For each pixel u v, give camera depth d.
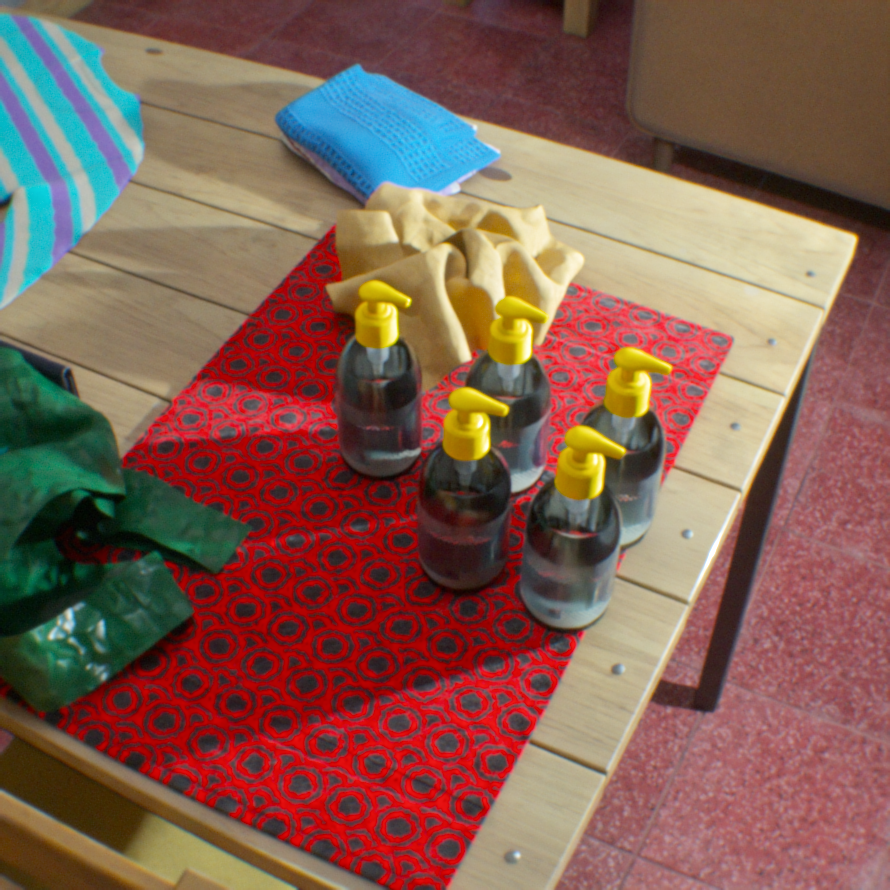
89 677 0.864
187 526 0.970
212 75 1.447
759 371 1.110
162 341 1.132
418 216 1.147
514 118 2.791
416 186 1.250
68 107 1.400
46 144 1.348
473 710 0.872
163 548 0.963
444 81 2.900
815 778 1.690
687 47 2.312
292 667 0.895
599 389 1.087
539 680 0.889
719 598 1.904
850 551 1.964
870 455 2.105
